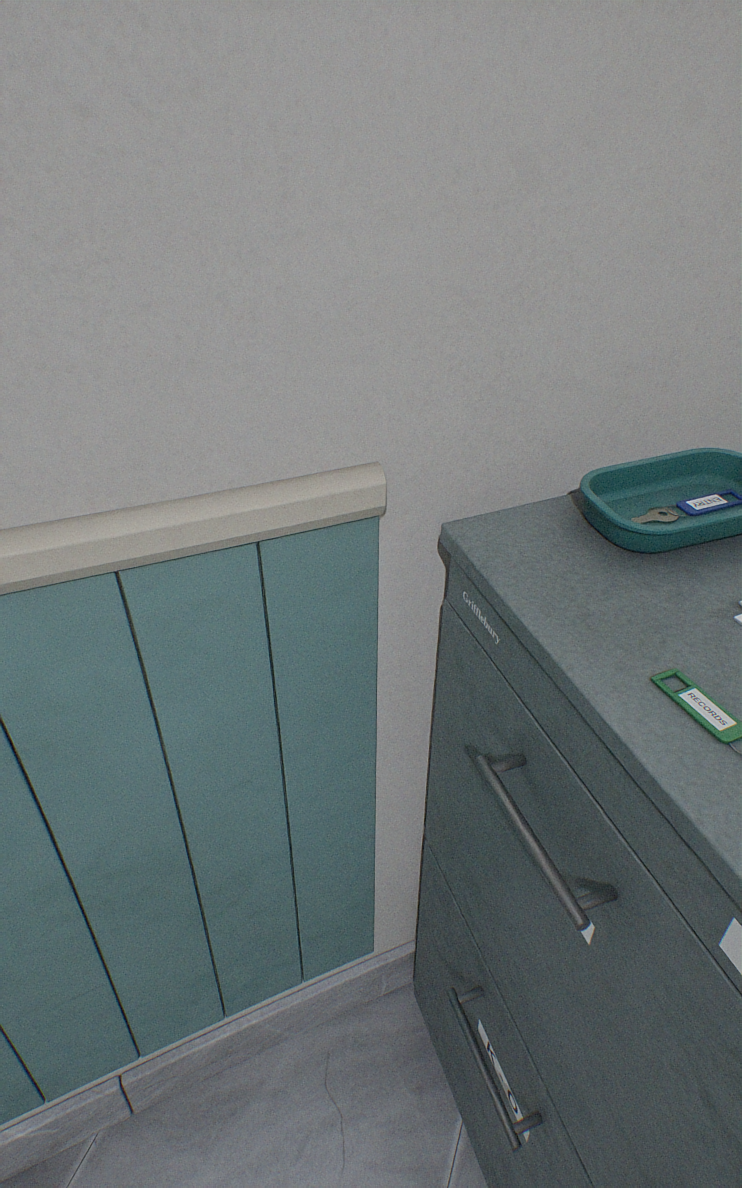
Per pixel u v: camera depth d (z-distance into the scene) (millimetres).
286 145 447
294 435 558
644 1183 563
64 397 482
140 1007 941
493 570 560
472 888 765
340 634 694
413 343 550
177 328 482
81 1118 1021
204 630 629
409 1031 1148
